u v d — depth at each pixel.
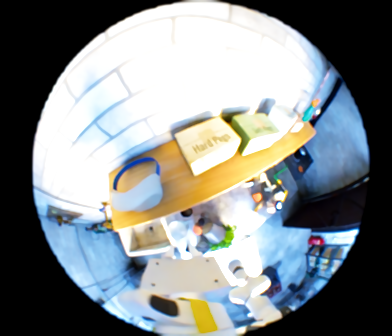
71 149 0.109
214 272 0.107
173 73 0.135
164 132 0.275
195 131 0.221
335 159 0.514
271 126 0.229
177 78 0.149
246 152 0.268
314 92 0.235
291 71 0.139
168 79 0.144
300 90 0.236
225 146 0.204
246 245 0.623
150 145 0.293
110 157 0.236
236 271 0.436
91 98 0.077
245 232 0.595
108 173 0.280
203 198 0.242
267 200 0.673
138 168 0.281
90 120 0.111
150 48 0.065
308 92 0.244
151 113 0.201
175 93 0.182
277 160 0.274
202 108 0.252
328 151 0.631
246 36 0.059
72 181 0.170
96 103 0.095
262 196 0.689
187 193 0.248
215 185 0.253
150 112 0.197
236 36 0.064
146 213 0.229
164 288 0.066
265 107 0.328
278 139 0.309
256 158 0.279
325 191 0.781
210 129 0.222
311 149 0.976
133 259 1.109
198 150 0.201
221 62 0.135
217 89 0.207
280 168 0.771
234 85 0.206
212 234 0.457
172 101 0.198
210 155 0.204
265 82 0.204
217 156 0.227
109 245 0.848
